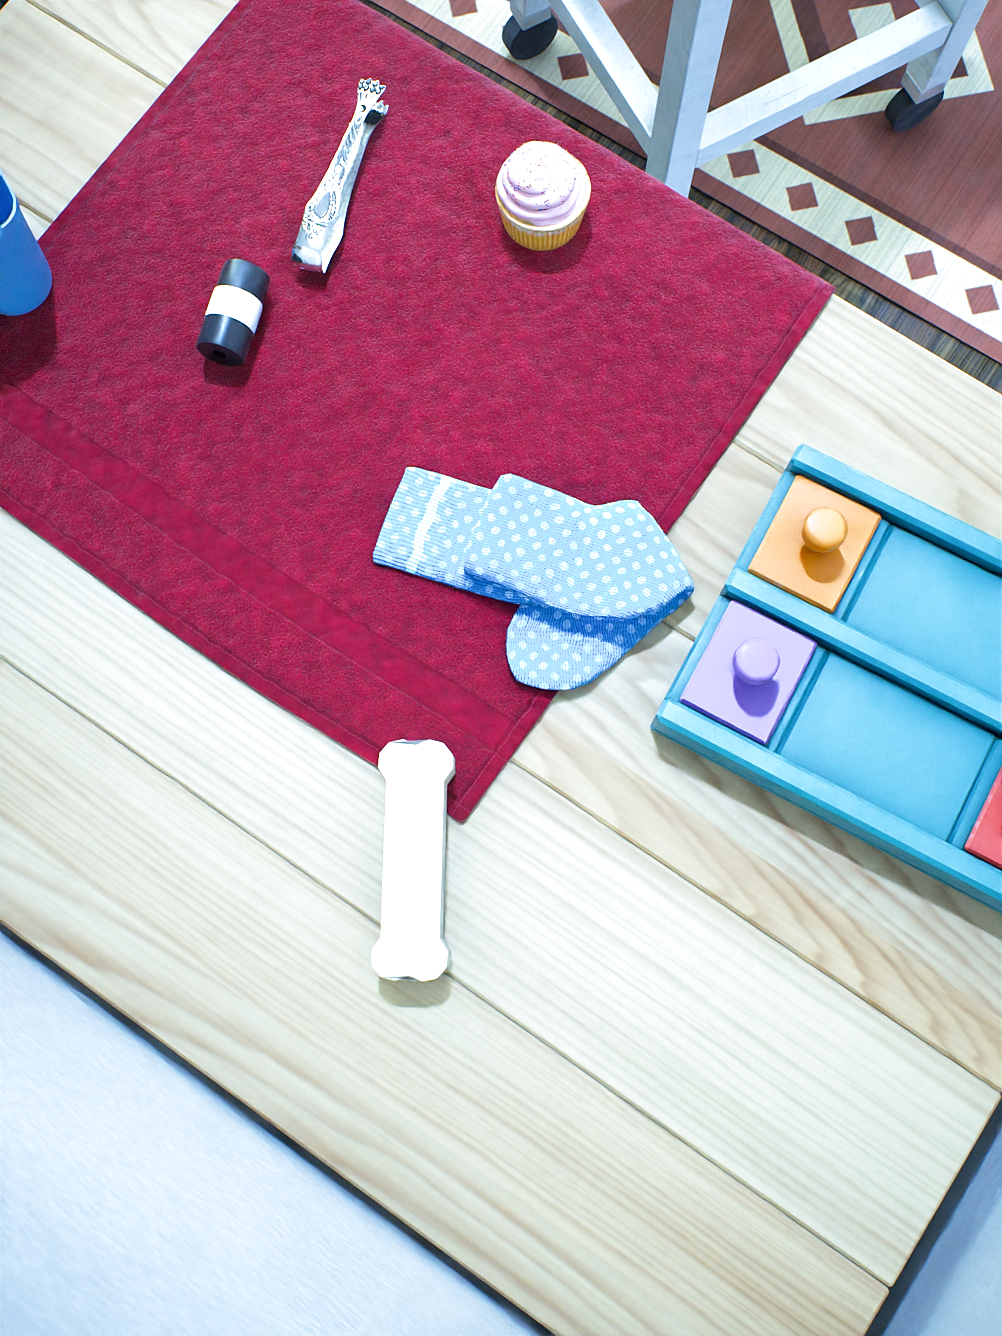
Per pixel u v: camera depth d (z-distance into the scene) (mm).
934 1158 753
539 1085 762
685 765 803
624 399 852
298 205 884
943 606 800
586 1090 762
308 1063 766
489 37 1696
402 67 906
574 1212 747
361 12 916
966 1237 766
